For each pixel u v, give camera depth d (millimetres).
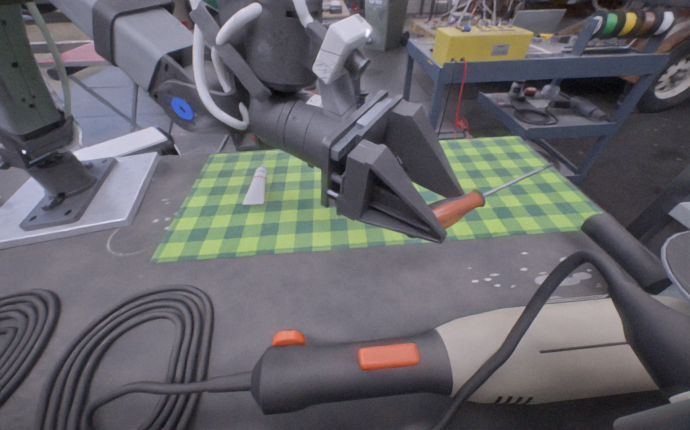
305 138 228
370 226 430
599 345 216
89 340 300
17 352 290
